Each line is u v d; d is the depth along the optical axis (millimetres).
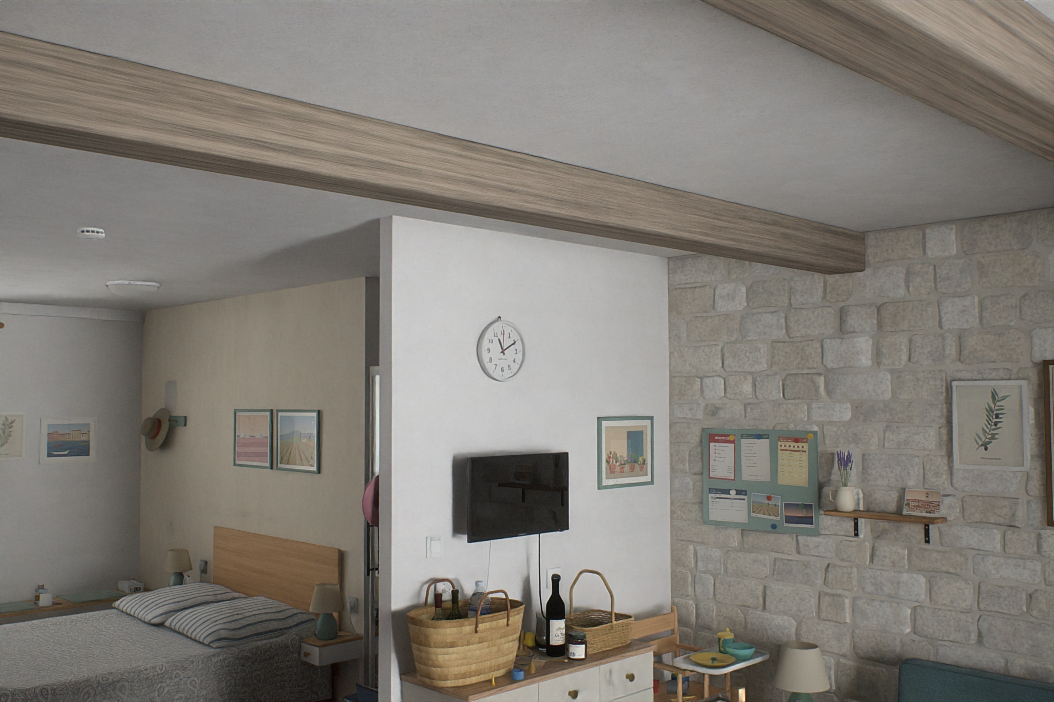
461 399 3988
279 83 2210
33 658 5102
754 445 4532
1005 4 1679
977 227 3860
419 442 3836
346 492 5720
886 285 4117
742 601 4568
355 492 5656
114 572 7547
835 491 4252
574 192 2964
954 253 3923
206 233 4182
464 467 3988
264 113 2259
